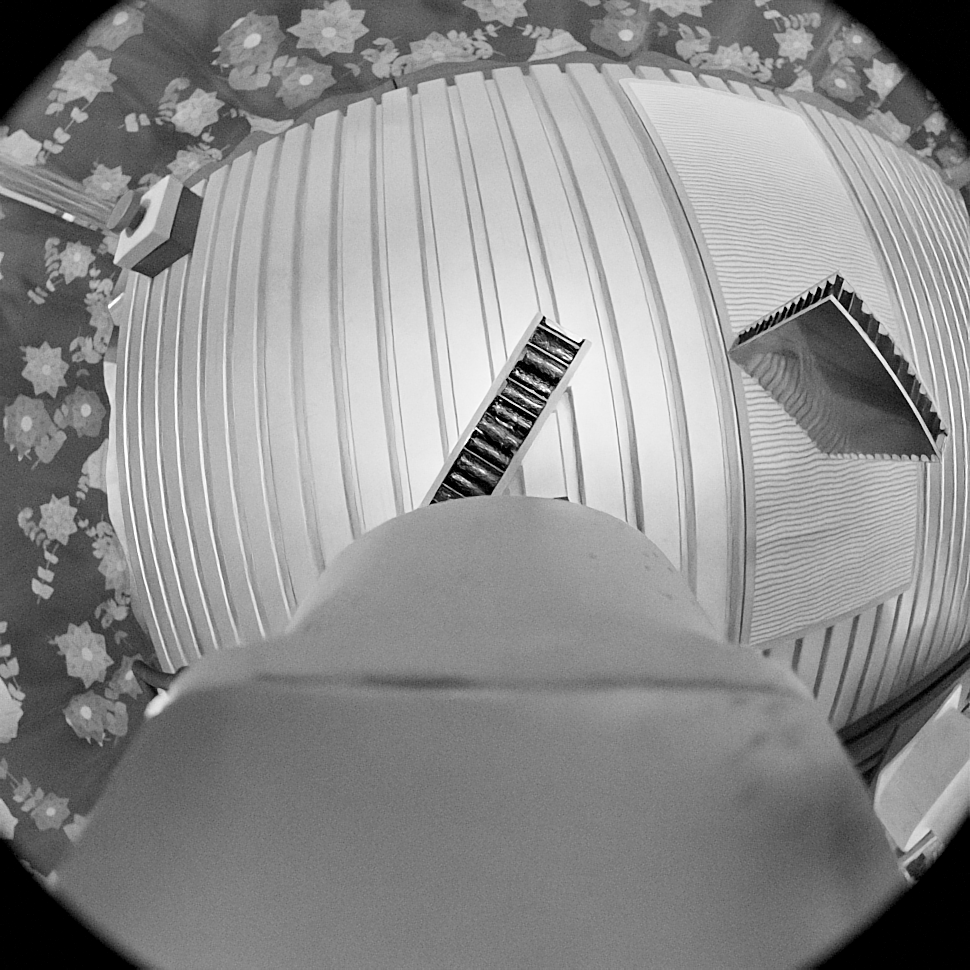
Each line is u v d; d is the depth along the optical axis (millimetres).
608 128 181
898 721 127
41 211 126
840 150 139
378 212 222
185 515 249
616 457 199
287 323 223
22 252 121
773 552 183
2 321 121
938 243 122
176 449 246
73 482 226
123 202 162
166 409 246
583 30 148
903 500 160
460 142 209
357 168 210
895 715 146
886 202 135
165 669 271
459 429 210
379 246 223
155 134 159
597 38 152
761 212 167
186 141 187
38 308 158
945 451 147
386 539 58
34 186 89
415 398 213
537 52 173
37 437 176
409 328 211
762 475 182
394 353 214
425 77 359
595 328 196
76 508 228
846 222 151
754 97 151
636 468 199
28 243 123
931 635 153
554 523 55
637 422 196
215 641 253
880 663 168
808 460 176
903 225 134
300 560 231
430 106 198
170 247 216
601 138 188
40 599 158
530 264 199
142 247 197
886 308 151
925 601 156
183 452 252
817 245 160
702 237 177
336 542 226
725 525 190
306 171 227
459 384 209
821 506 175
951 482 146
